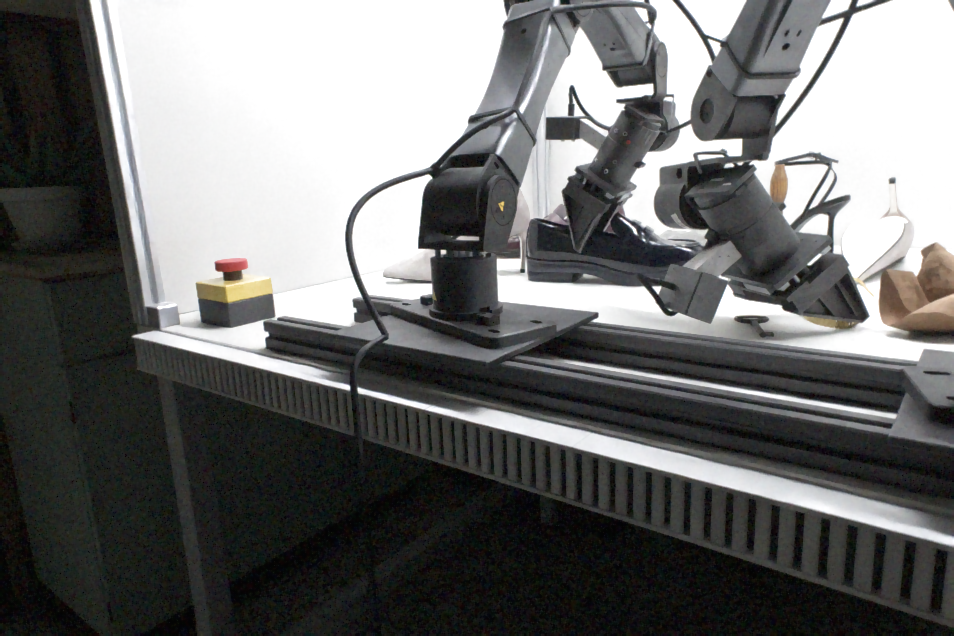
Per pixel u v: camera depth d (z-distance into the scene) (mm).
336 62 1092
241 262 846
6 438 1496
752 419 416
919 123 1141
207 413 1388
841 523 357
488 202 593
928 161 1145
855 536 357
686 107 1366
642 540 1715
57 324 1153
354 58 1121
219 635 978
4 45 3329
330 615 1154
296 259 1070
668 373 583
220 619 976
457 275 606
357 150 1147
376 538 1760
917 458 366
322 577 1626
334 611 1164
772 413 409
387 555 1702
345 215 1142
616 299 887
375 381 608
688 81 1353
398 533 1782
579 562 1635
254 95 981
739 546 395
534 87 649
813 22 570
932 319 643
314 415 630
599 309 834
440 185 617
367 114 1157
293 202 1054
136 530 1302
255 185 997
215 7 921
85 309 1184
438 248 624
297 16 1025
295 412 652
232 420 1435
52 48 3484
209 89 925
